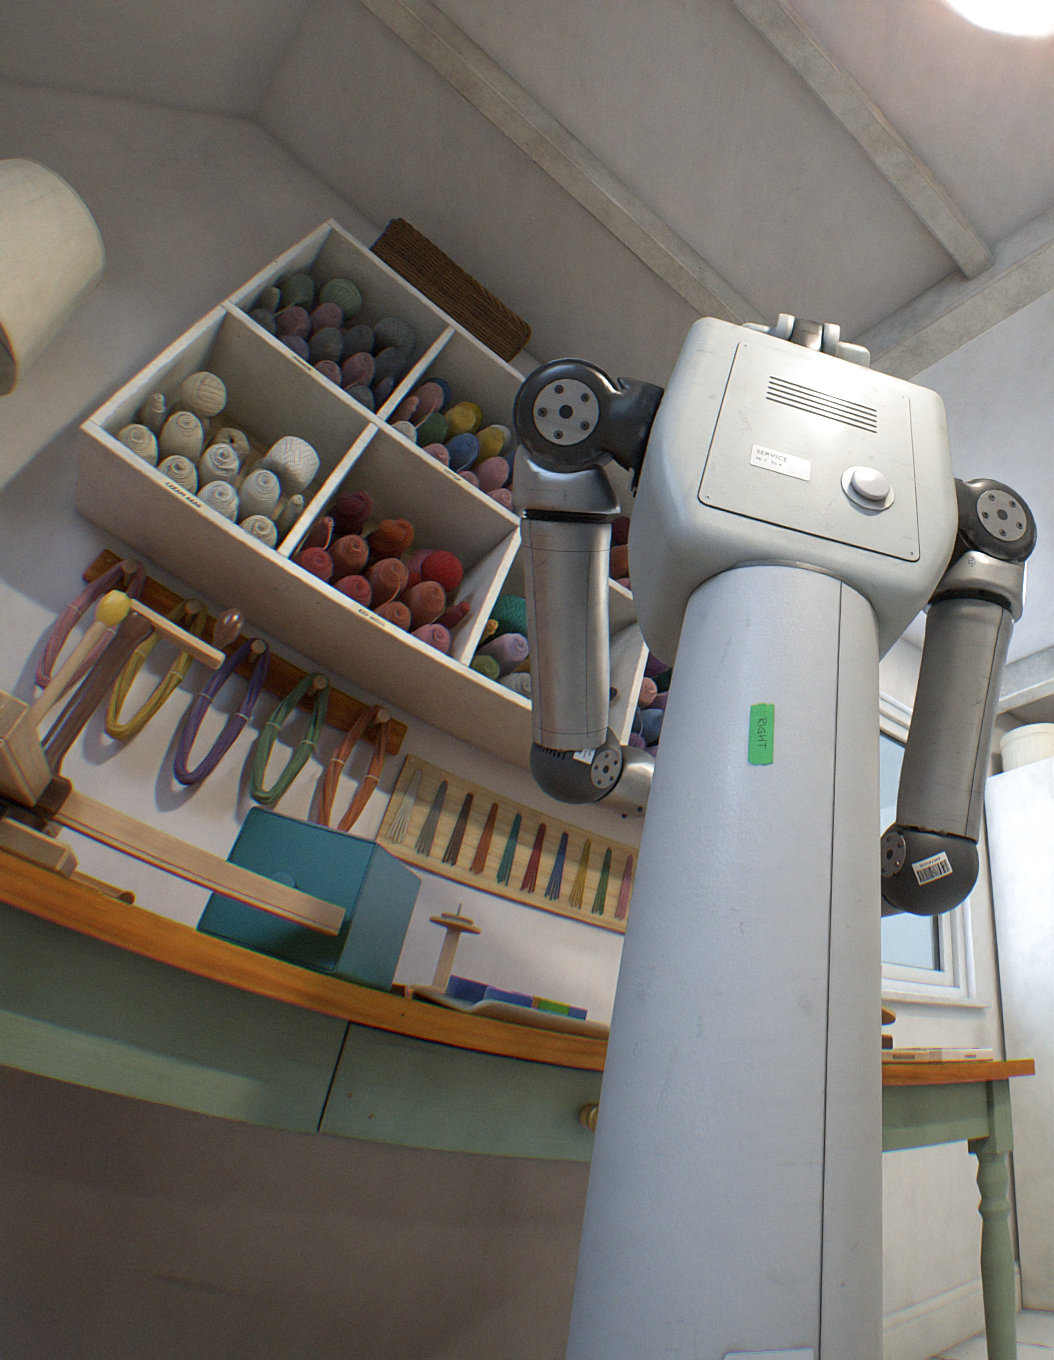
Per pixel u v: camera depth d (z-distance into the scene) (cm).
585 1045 50.3
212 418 99.4
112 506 73.3
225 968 32.8
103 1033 26.7
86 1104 44.3
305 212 133.6
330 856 52.0
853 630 46.6
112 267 90.8
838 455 59.0
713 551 47.7
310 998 36.1
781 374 64.1
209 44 104.5
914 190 140.5
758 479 53.3
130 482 69.8
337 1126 34.5
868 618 49.1
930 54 129.4
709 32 125.8
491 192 147.1
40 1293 31.4
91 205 89.7
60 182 65.6
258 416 102.4
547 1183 79.9
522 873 109.9
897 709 245.3
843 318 172.6
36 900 25.6
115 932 28.5
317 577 87.6
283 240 126.1
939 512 59.1
